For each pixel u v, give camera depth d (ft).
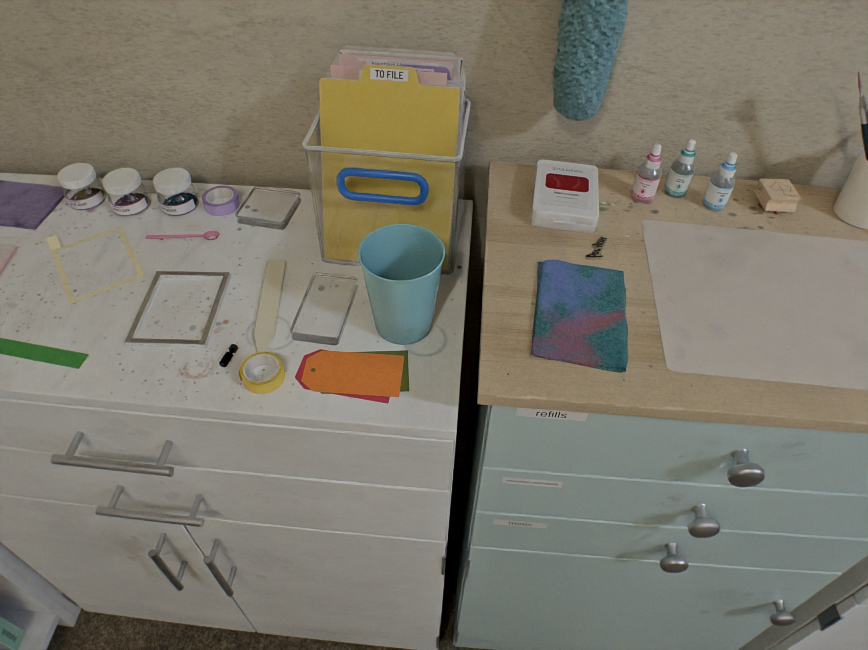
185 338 2.058
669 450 1.891
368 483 2.140
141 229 2.432
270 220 2.482
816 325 1.884
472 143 2.457
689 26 2.050
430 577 2.733
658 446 1.880
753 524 2.209
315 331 2.091
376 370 1.981
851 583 2.621
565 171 2.286
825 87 2.154
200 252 2.346
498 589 2.884
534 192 2.200
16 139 2.611
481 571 2.735
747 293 1.972
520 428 1.868
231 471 2.159
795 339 1.843
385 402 1.902
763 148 2.355
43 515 2.631
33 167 2.716
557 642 3.435
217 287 2.222
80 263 2.295
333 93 2.016
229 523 2.489
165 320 2.111
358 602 3.076
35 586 3.447
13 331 2.063
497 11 2.073
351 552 2.597
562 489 2.124
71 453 1.990
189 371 1.967
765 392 1.710
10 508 2.614
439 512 2.244
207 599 3.279
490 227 2.168
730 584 2.637
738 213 2.256
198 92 2.386
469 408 3.801
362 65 2.099
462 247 2.393
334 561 2.691
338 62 2.254
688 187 2.290
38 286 2.210
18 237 2.390
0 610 3.653
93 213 2.496
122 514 2.243
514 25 2.103
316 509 2.316
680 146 2.384
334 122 2.061
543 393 1.695
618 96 2.258
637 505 2.167
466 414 3.851
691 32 2.064
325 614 3.275
